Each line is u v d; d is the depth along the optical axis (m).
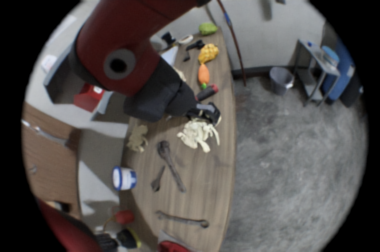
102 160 0.432
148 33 0.061
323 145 0.566
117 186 0.343
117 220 0.295
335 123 0.475
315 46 0.283
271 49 0.712
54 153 0.166
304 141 0.724
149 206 0.346
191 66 0.465
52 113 0.163
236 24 0.574
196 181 0.294
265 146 0.943
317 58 0.296
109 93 0.295
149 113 0.140
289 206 0.611
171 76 0.141
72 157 0.262
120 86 0.102
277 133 0.910
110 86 0.097
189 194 0.291
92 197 0.322
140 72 0.102
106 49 0.052
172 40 0.608
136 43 0.064
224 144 0.289
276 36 0.535
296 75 0.876
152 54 0.104
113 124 0.510
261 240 0.590
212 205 0.250
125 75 0.085
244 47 0.810
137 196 0.393
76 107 0.298
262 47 0.735
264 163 0.902
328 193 0.345
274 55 0.769
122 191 0.462
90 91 0.231
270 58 0.830
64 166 0.210
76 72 0.053
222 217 0.225
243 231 0.741
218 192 0.255
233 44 0.809
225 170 0.266
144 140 0.462
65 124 0.235
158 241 0.265
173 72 0.145
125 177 0.365
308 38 0.305
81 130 0.332
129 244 0.257
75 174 0.259
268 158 0.895
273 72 0.885
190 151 0.333
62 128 0.219
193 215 0.262
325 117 0.590
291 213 0.563
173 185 0.325
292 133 0.820
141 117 0.144
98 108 0.262
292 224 0.492
